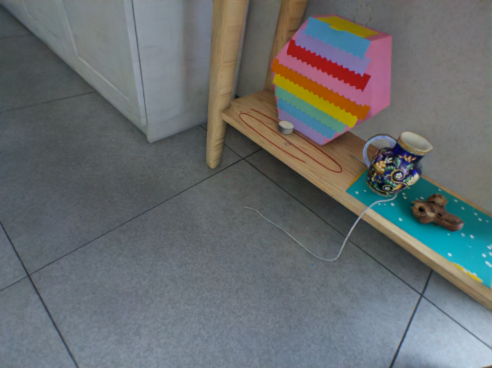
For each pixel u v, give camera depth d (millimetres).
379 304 583
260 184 782
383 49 496
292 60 572
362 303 578
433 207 491
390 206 515
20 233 555
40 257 528
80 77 1023
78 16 740
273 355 479
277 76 618
